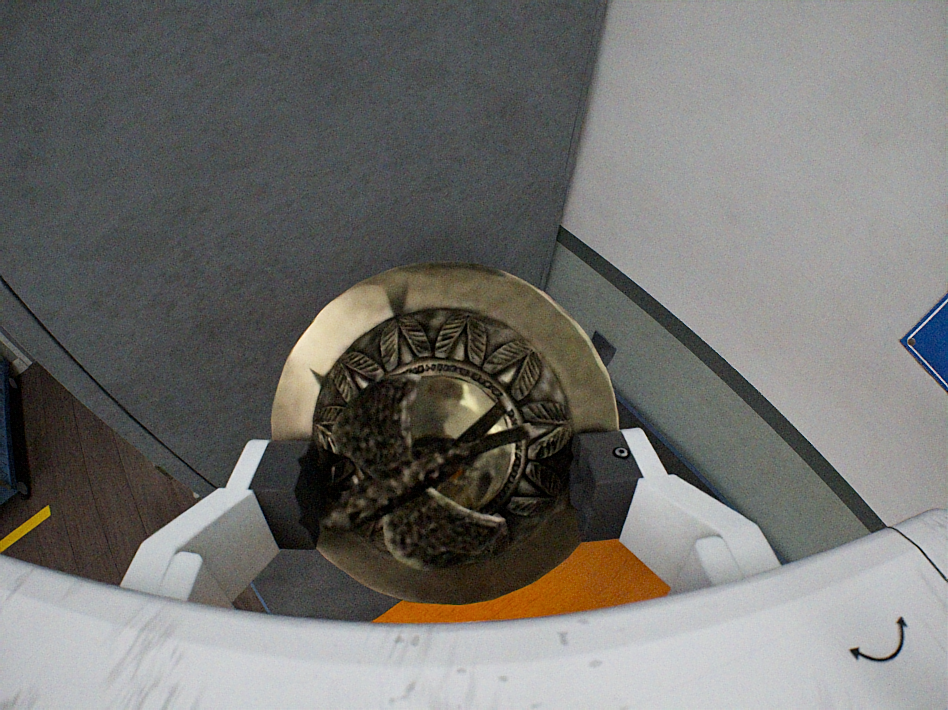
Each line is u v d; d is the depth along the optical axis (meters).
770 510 0.458
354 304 0.100
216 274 0.247
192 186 0.198
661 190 0.381
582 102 0.367
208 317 0.263
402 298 0.100
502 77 0.289
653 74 0.314
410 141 0.282
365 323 0.099
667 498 0.073
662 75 0.309
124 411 0.254
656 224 0.408
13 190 0.123
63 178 0.140
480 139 0.324
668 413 0.537
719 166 0.319
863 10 0.160
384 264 0.353
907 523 0.050
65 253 0.162
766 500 0.457
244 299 0.276
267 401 0.361
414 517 0.068
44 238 0.148
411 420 0.087
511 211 0.418
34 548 1.103
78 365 0.206
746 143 0.287
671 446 0.535
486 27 0.247
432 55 0.240
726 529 0.064
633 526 0.082
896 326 0.249
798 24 0.198
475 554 0.066
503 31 0.257
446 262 0.100
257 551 0.077
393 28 0.210
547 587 0.431
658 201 0.391
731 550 0.060
